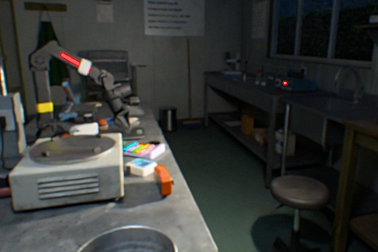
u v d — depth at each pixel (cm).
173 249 60.3
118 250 64.8
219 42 471.1
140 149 121.0
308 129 230.8
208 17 456.9
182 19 444.1
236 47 481.3
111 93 124.6
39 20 391.8
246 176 303.0
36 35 394.7
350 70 256.9
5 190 84.9
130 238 66.2
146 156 116.6
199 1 445.4
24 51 394.8
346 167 175.9
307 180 171.8
